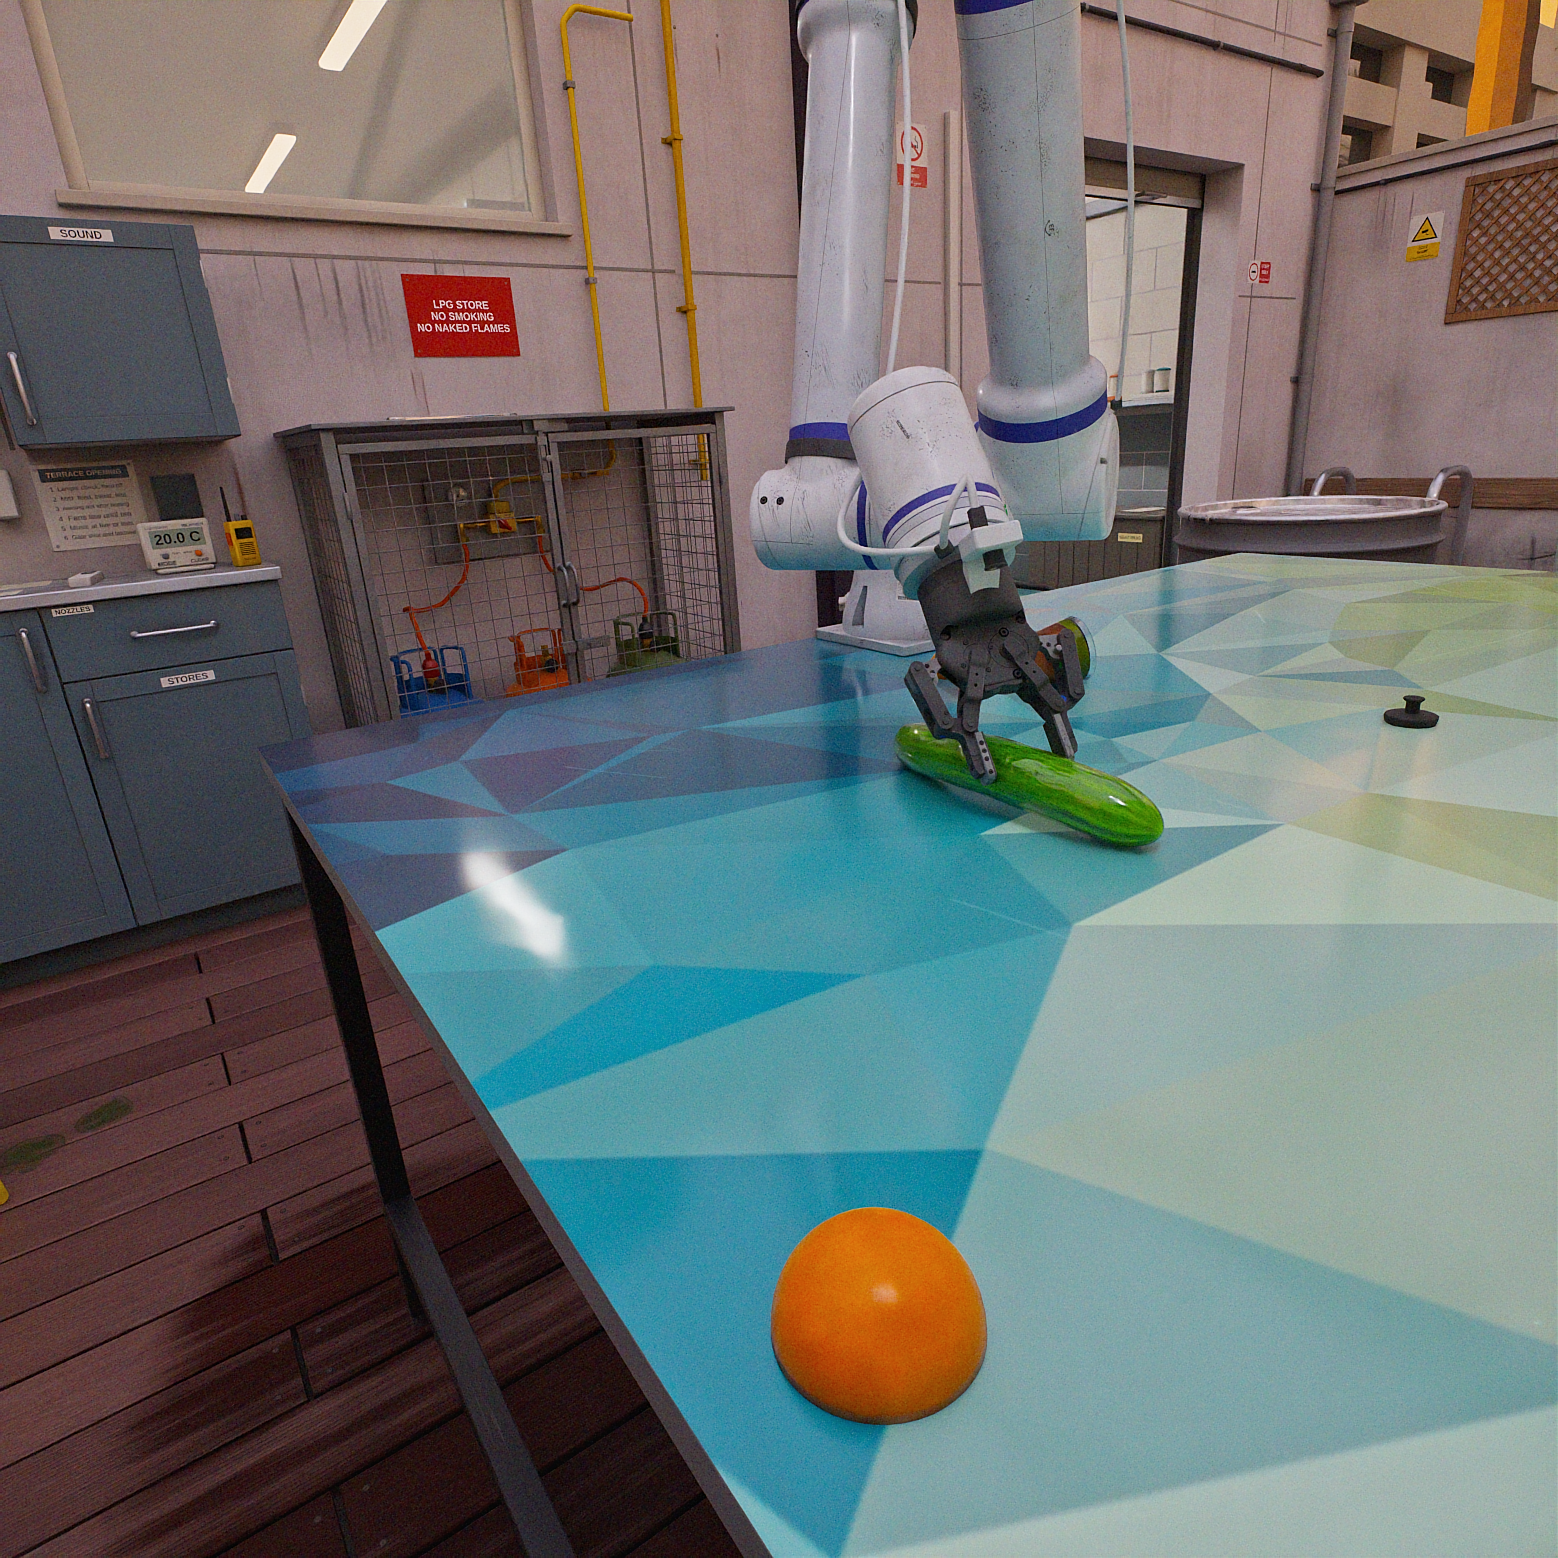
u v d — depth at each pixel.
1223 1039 0.472
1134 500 6.110
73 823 2.232
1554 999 0.486
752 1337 0.331
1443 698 0.981
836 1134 0.424
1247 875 0.636
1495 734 0.868
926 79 3.450
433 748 1.030
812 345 0.927
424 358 2.734
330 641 2.732
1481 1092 0.425
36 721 2.147
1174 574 1.837
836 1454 0.291
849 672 1.243
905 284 3.609
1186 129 4.264
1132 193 1.075
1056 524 1.244
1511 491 4.642
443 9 4.067
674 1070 0.475
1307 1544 0.261
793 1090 0.455
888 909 0.621
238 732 2.383
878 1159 0.408
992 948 0.567
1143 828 0.665
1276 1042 0.467
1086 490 1.198
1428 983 0.506
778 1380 0.315
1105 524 1.233
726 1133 0.429
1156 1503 0.273
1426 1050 0.455
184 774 2.337
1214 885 0.625
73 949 2.352
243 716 2.380
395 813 0.847
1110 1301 0.336
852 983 0.540
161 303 2.132
